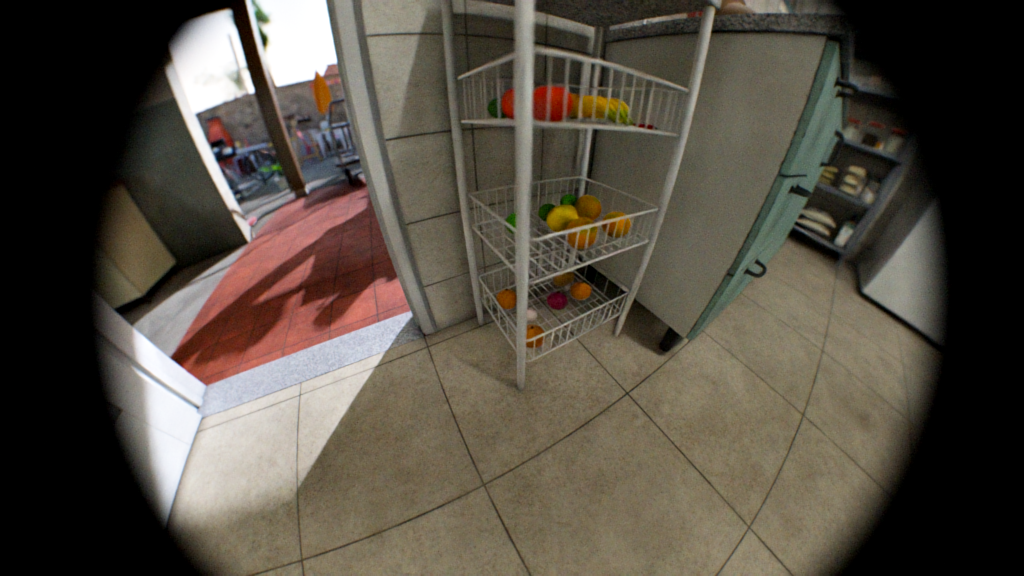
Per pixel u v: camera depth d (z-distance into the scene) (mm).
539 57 460
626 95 523
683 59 369
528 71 211
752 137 332
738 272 481
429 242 616
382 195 489
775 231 556
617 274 800
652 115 491
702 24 264
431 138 470
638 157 575
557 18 414
